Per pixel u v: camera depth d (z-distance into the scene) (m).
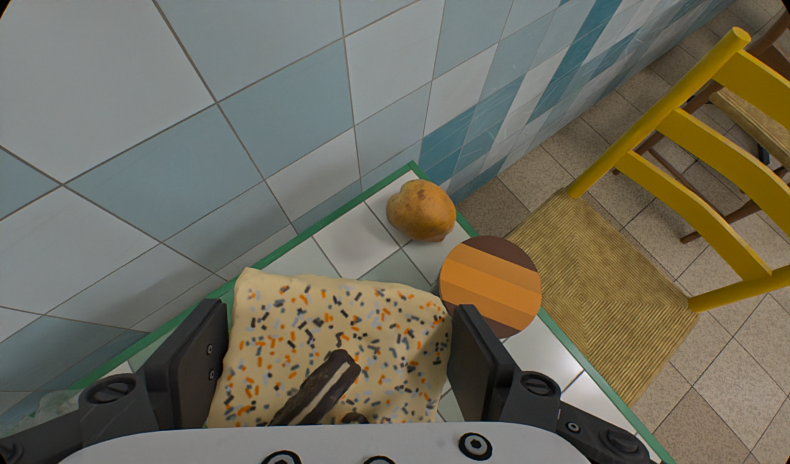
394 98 0.527
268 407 0.114
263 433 0.063
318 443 0.061
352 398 0.121
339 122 0.488
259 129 0.402
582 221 0.810
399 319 0.129
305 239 0.463
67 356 0.497
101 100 0.271
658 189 0.680
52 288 0.384
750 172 0.555
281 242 0.653
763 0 1.858
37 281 0.363
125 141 0.310
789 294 1.238
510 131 1.033
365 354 0.126
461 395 0.121
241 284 0.117
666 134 0.611
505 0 0.510
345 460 0.058
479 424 0.070
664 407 1.088
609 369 0.697
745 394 1.110
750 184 0.565
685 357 1.146
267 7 0.299
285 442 0.061
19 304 0.370
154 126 0.317
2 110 0.232
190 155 0.368
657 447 0.390
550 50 0.758
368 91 0.475
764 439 1.061
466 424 0.070
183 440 0.060
